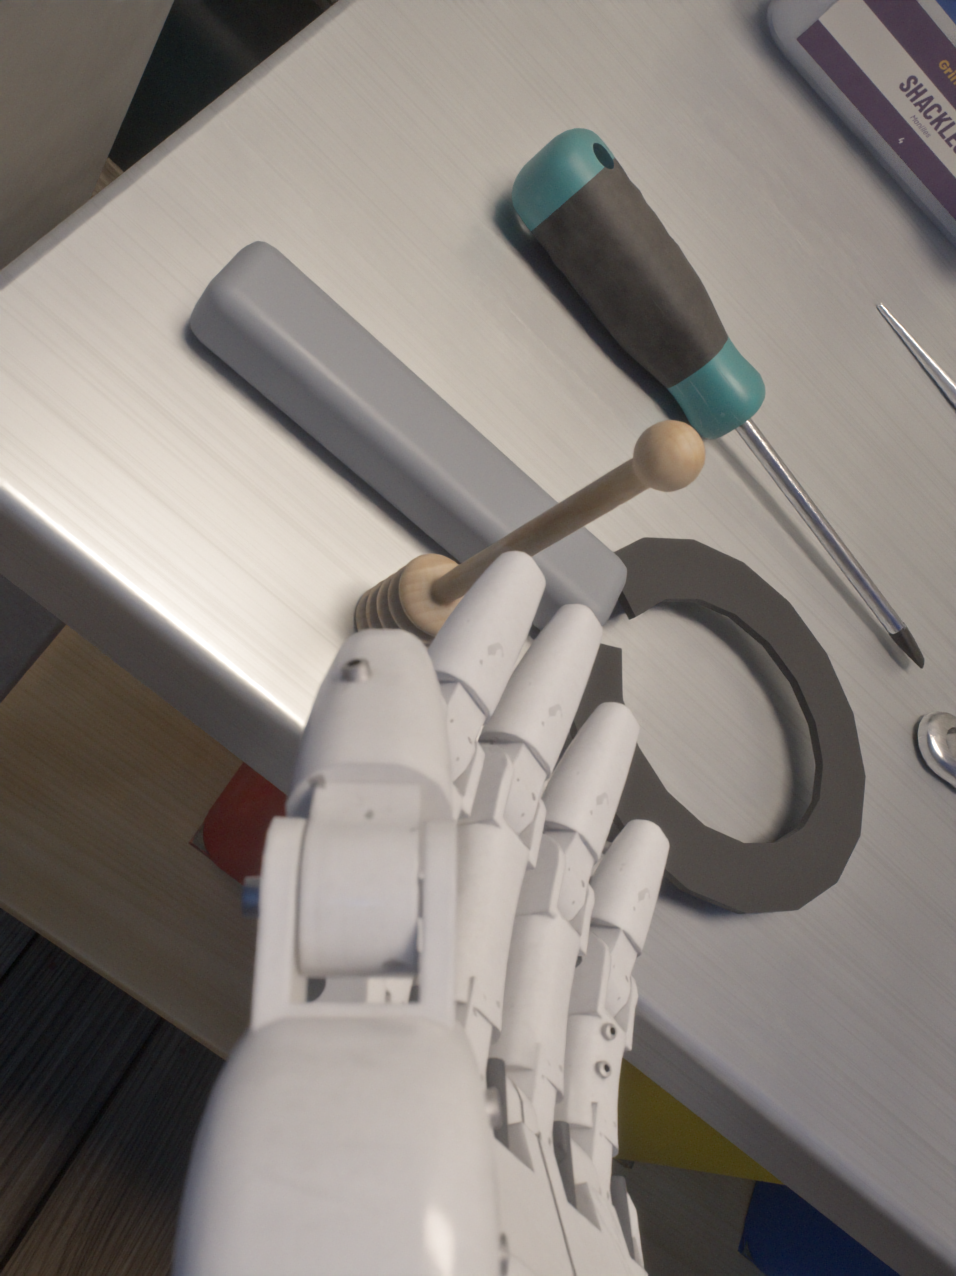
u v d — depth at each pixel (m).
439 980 0.077
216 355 0.266
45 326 0.247
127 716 0.798
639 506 0.336
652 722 0.314
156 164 0.276
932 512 0.425
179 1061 1.055
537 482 0.316
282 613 0.259
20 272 0.248
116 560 0.240
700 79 0.423
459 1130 0.067
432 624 0.250
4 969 0.997
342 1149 0.064
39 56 0.656
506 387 0.320
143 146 1.483
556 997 0.170
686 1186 0.946
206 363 0.267
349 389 0.261
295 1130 0.065
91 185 0.936
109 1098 1.030
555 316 0.340
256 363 0.260
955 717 0.382
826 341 0.419
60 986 1.017
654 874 0.204
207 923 0.787
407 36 0.339
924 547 0.415
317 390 0.260
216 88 1.354
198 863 0.795
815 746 0.333
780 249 0.420
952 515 0.433
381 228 0.311
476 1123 0.068
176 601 0.245
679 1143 0.792
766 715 0.341
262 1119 0.066
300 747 0.095
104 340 0.254
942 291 0.480
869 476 0.409
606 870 0.202
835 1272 0.880
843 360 0.422
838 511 0.392
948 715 0.380
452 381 0.309
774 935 0.316
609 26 0.400
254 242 0.261
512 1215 0.124
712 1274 0.935
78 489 0.240
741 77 0.439
